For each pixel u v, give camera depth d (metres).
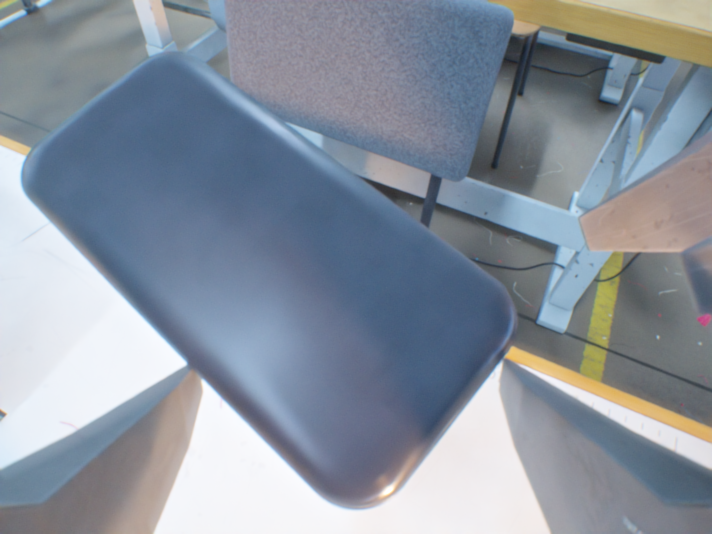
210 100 0.134
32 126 1.660
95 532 0.080
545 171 1.537
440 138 0.622
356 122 0.669
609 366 1.119
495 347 0.107
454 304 0.110
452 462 0.268
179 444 0.109
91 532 0.079
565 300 1.131
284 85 0.689
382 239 0.117
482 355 0.106
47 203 0.125
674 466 0.075
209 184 0.123
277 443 0.102
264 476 0.263
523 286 1.259
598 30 0.636
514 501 0.256
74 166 0.127
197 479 0.261
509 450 0.272
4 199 0.392
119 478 0.087
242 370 0.106
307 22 0.610
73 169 0.127
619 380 1.098
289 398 0.104
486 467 0.266
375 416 0.101
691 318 1.202
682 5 0.631
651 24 0.602
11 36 2.057
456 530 0.247
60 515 0.072
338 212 0.120
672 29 0.596
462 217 1.408
